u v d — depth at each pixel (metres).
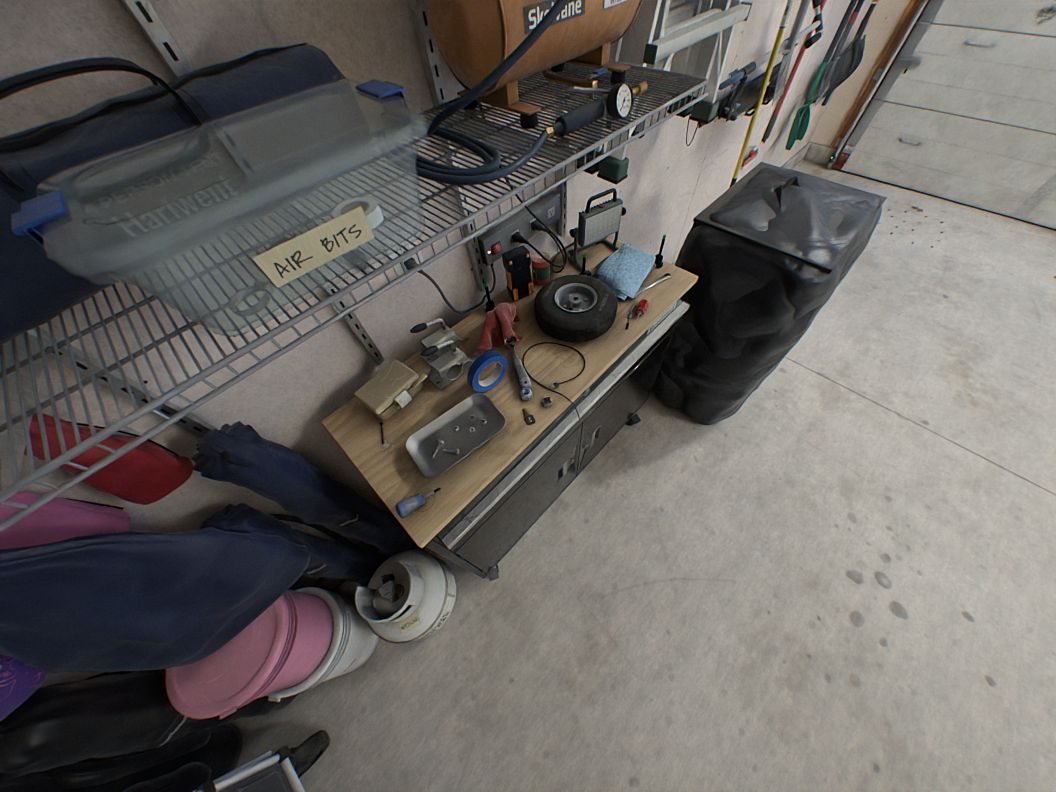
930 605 1.398
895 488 1.660
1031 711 1.206
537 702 1.316
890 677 1.286
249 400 0.840
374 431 0.921
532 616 1.471
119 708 0.808
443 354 0.978
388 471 0.856
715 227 1.241
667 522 1.644
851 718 1.232
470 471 0.842
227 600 0.721
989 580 1.430
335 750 1.274
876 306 2.308
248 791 0.941
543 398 0.931
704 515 1.650
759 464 1.769
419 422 0.928
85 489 0.696
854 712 1.241
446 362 0.955
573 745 1.244
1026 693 1.233
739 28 1.450
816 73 2.438
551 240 1.339
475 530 0.995
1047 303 2.231
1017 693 1.235
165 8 0.458
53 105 0.438
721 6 1.018
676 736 1.239
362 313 0.931
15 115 0.423
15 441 0.362
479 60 0.559
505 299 1.173
